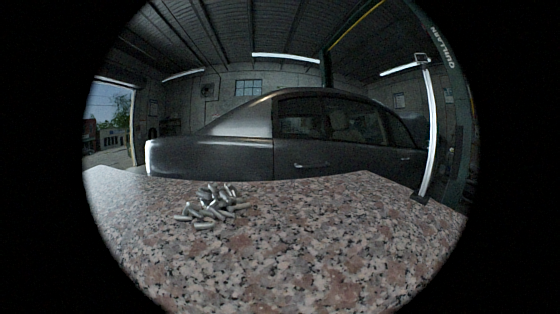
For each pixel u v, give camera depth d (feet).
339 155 1.798
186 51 8.011
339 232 0.469
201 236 0.400
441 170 4.472
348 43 8.418
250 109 1.796
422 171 2.742
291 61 14.497
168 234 0.319
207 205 0.643
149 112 9.300
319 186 1.032
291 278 0.252
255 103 1.837
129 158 9.559
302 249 0.396
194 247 0.319
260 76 14.785
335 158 1.782
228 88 14.360
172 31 3.866
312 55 12.288
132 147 6.650
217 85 13.984
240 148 1.586
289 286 0.217
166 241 0.271
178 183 0.902
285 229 0.532
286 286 0.217
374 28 4.602
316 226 0.541
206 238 0.398
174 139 1.453
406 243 0.221
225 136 1.614
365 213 0.571
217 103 14.467
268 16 5.921
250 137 1.671
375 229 0.414
